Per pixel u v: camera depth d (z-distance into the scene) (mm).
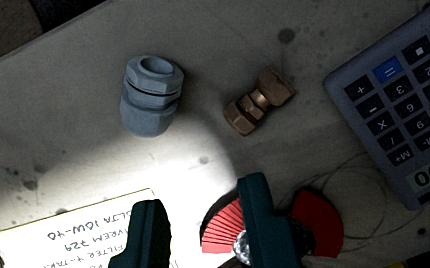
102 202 303
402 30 237
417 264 349
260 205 122
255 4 233
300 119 276
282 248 105
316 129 281
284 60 252
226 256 343
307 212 307
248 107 245
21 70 246
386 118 259
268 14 236
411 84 251
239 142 283
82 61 245
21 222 310
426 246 351
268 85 236
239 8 234
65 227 313
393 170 282
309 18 239
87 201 303
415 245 349
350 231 336
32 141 273
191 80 256
